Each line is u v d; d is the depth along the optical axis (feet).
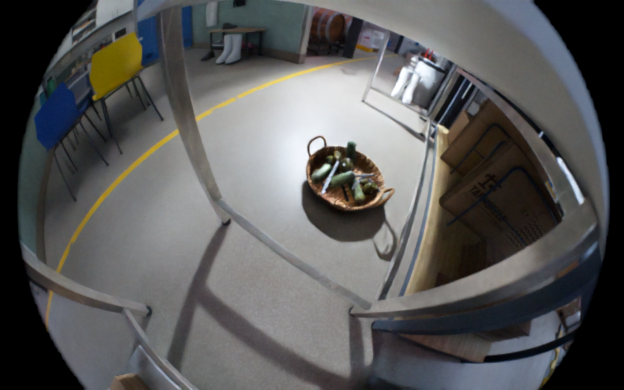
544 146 0.356
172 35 0.526
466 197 2.125
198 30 6.976
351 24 7.083
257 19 5.488
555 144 0.301
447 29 0.321
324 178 2.977
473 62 0.663
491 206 1.718
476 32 0.173
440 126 4.508
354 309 1.910
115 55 1.206
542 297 0.268
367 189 2.849
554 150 0.614
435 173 3.081
